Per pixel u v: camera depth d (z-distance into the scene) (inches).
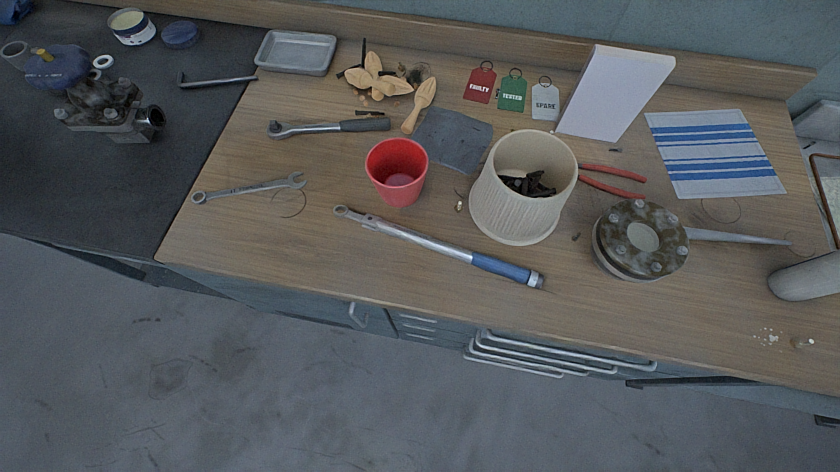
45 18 34.56
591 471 49.12
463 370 54.48
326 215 25.73
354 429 51.10
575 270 24.08
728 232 25.32
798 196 26.59
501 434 50.93
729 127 29.24
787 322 22.69
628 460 49.68
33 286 59.65
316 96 30.52
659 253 21.01
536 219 21.25
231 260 24.26
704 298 23.32
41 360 54.78
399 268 24.08
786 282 22.46
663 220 21.92
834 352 21.94
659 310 22.97
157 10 34.59
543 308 22.99
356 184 26.84
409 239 24.13
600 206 26.15
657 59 22.05
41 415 51.65
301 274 23.87
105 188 26.59
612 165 27.68
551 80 31.44
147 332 56.61
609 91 24.40
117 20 32.52
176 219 25.54
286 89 30.84
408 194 23.71
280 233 25.12
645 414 52.09
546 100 30.30
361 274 23.89
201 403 52.41
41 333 56.47
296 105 30.08
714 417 51.97
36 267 61.04
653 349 21.96
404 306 23.06
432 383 53.69
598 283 23.71
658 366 32.03
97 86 24.19
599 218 23.20
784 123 29.52
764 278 23.91
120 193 26.42
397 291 23.41
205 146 28.25
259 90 30.77
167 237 24.95
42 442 50.24
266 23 33.54
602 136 28.27
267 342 56.06
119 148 28.13
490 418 51.77
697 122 29.44
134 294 59.16
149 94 30.52
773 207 26.19
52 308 58.13
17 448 49.92
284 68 30.74
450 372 54.35
